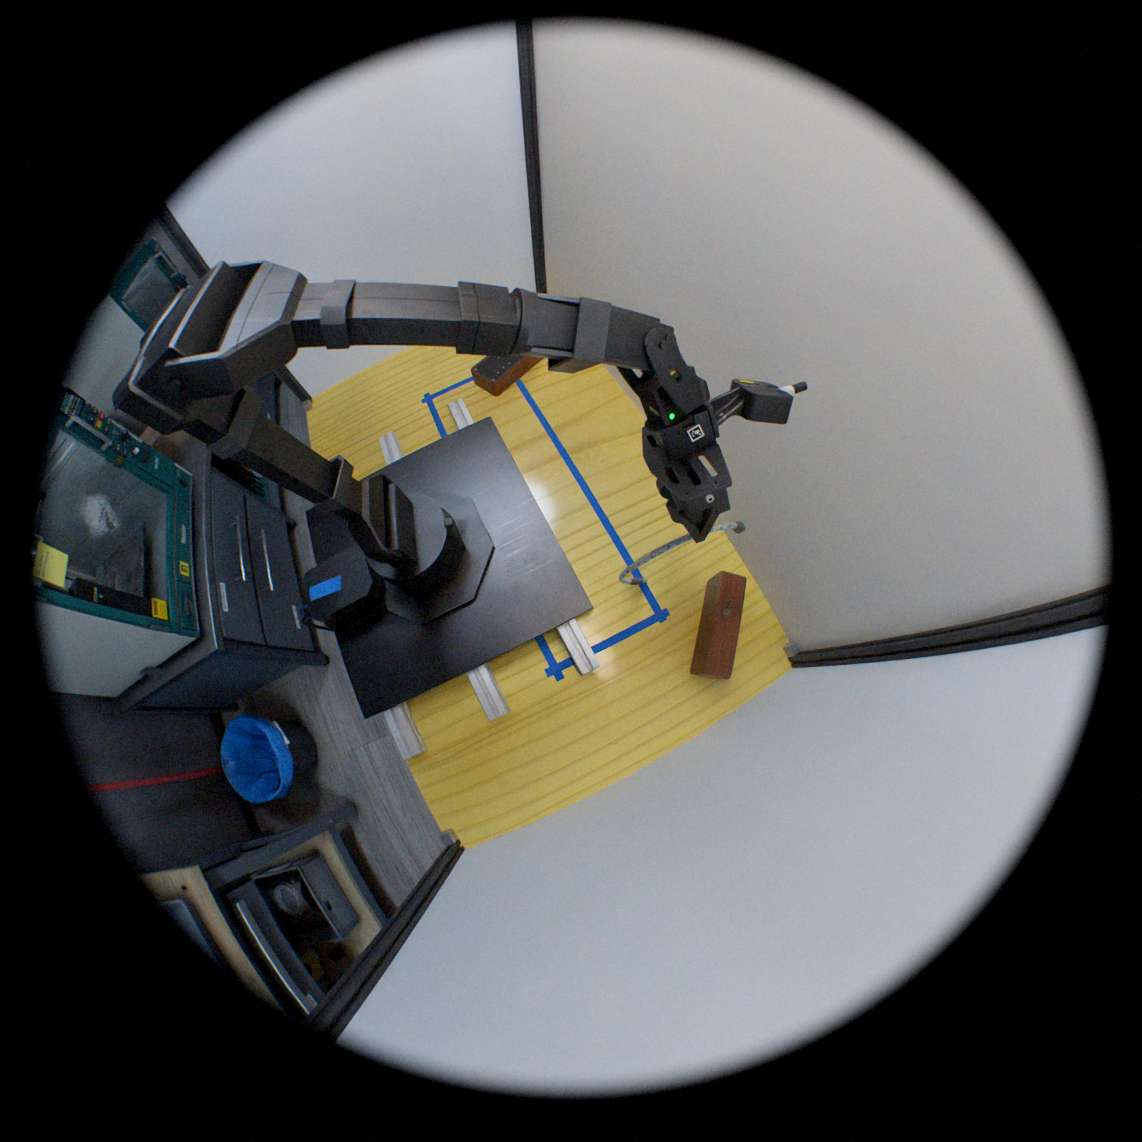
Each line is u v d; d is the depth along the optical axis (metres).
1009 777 0.094
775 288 0.274
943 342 0.163
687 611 0.553
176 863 0.550
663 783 0.394
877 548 0.311
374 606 0.509
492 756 0.489
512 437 0.646
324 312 0.143
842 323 0.234
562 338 0.221
